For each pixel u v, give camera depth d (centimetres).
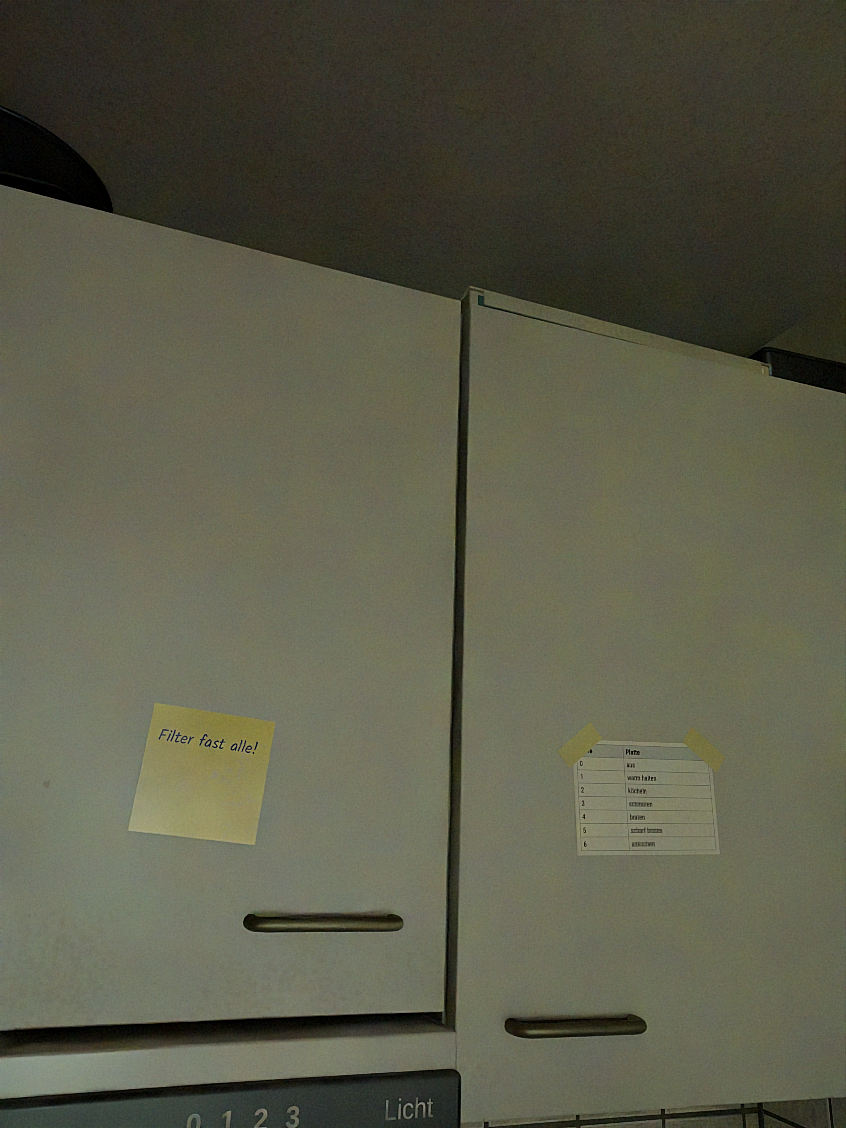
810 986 66.8
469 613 64.7
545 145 81.5
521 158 83.1
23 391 57.6
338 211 91.0
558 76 74.2
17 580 54.6
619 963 61.9
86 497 57.3
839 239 92.9
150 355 61.2
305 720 58.5
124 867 52.6
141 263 62.7
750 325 108.6
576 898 62.0
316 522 62.3
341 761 58.7
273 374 64.1
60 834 51.9
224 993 52.8
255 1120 49.3
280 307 65.6
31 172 68.1
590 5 67.9
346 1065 52.4
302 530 61.8
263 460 62.1
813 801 71.2
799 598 76.0
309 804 57.3
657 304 104.9
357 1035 53.2
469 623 64.5
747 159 82.5
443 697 62.4
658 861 65.0
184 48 72.9
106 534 57.1
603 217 90.6
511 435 69.9
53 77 76.3
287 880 55.6
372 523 63.8
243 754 56.5
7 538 55.0
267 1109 49.7
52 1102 46.4
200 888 53.8
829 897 69.4
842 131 79.1
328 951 55.4
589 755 65.1
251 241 96.2
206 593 58.4
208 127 80.9
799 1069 64.7
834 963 68.0
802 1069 64.8
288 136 81.5
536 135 80.4
